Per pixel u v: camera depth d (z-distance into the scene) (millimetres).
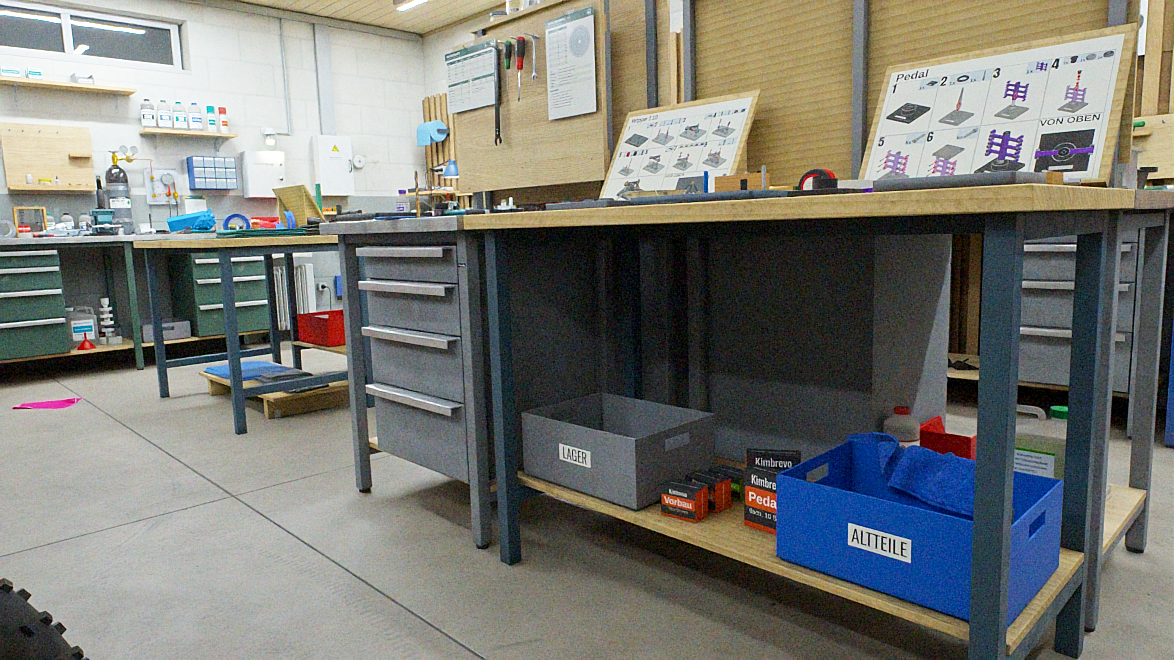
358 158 6635
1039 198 970
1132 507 1758
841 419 1933
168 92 5589
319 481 2645
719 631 1594
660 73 2167
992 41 1555
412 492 2504
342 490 2545
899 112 1582
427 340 2041
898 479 1506
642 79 2217
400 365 2228
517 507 1938
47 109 5087
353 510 2358
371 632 1633
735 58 1998
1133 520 1785
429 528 2196
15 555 2096
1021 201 961
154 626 1687
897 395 1973
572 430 1820
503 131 2540
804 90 1867
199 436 3298
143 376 4797
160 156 5583
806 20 1842
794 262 1979
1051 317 2976
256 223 5487
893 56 1702
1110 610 1629
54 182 5110
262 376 3986
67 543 2169
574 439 1818
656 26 2155
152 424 3539
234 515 2347
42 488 2663
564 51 2269
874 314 1844
